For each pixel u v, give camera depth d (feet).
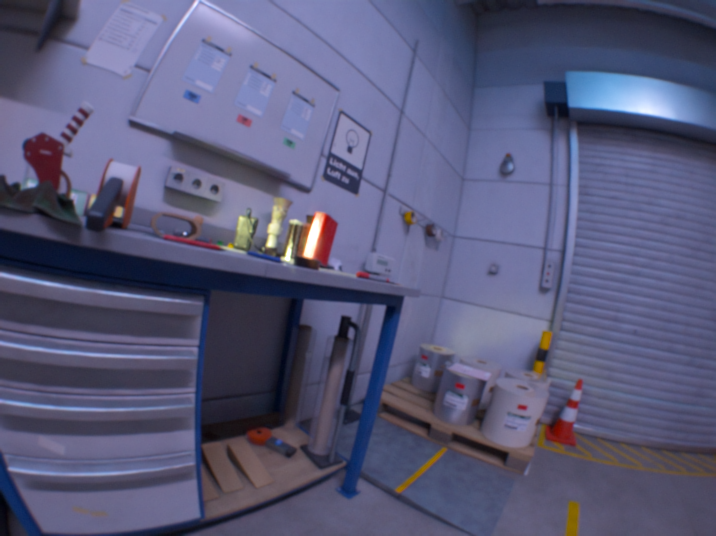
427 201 7.700
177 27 2.260
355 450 3.386
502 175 8.652
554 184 7.564
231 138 3.337
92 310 1.059
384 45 5.341
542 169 7.831
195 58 2.619
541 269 7.584
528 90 8.217
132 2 1.669
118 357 1.109
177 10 2.188
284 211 3.826
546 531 2.432
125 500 1.078
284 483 2.687
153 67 2.245
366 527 2.706
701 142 4.105
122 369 1.203
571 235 6.865
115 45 1.786
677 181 4.861
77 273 0.983
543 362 6.574
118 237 1.051
